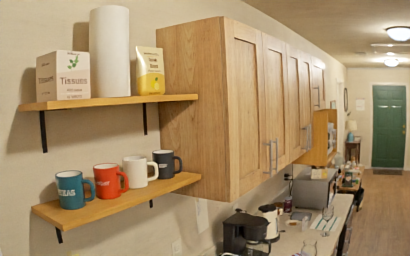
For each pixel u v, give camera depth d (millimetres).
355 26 2370
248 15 1928
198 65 1104
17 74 736
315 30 2685
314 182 2179
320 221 1956
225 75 1047
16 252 715
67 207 758
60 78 693
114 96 848
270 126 1384
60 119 869
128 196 895
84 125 946
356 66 6047
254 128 1256
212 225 1609
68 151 895
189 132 1159
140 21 1133
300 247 1643
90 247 954
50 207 775
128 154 1111
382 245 2900
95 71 839
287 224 1979
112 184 862
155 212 1234
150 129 1205
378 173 5913
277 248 1670
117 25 834
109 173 854
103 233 1005
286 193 2592
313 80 2109
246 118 1191
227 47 1044
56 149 858
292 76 1692
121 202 839
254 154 1263
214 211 1620
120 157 1078
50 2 800
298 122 1800
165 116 1219
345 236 2016
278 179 2443
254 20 2007
